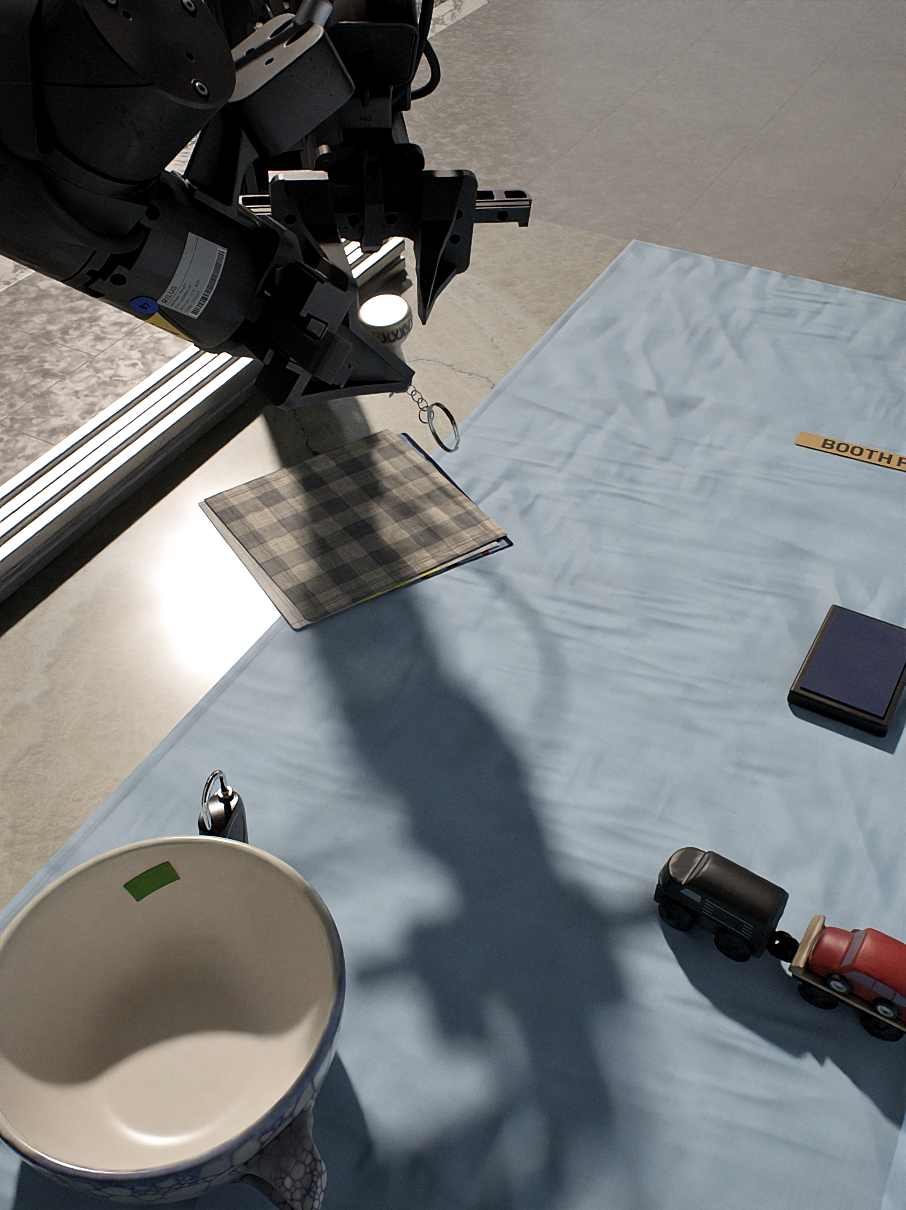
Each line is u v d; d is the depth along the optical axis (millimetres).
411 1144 523
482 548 818
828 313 1059
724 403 953
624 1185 510
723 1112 533
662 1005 570
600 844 639
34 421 2418
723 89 3775
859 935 548
